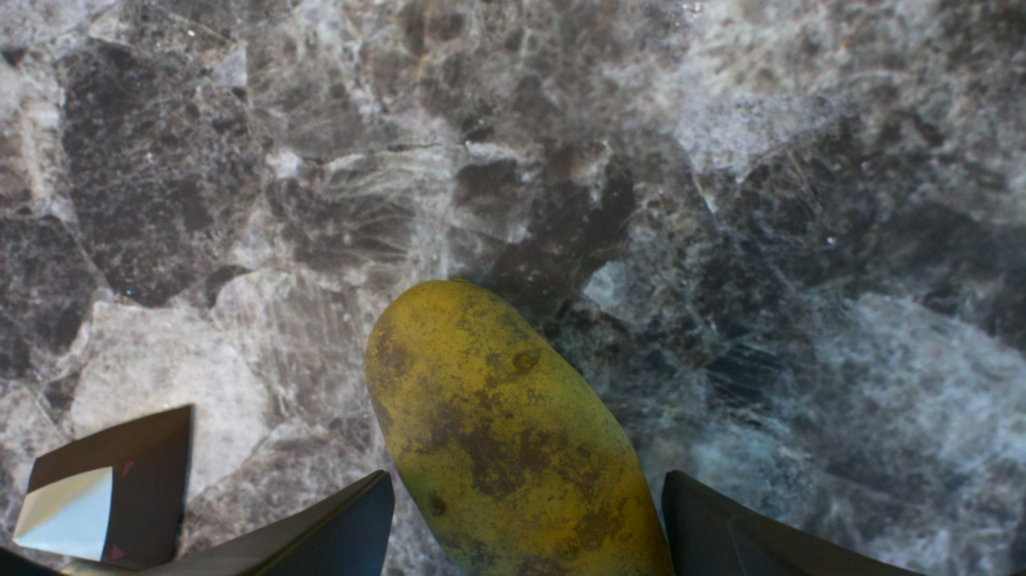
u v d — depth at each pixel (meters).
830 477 0.151
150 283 0.165
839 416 0.150
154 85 0.161
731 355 0.151
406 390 0.128
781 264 0.148
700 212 0.149
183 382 0.166
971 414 0.146
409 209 0.156
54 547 0.140
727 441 0.153
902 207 0.145
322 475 0.164
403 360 0.129
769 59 0.145
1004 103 0.141
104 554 0.151
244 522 0.167
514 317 0.138
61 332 0.168
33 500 0.146
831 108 0.145
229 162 0.160
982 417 0.146
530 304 0.155
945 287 0.145
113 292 0.166
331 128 0.157
